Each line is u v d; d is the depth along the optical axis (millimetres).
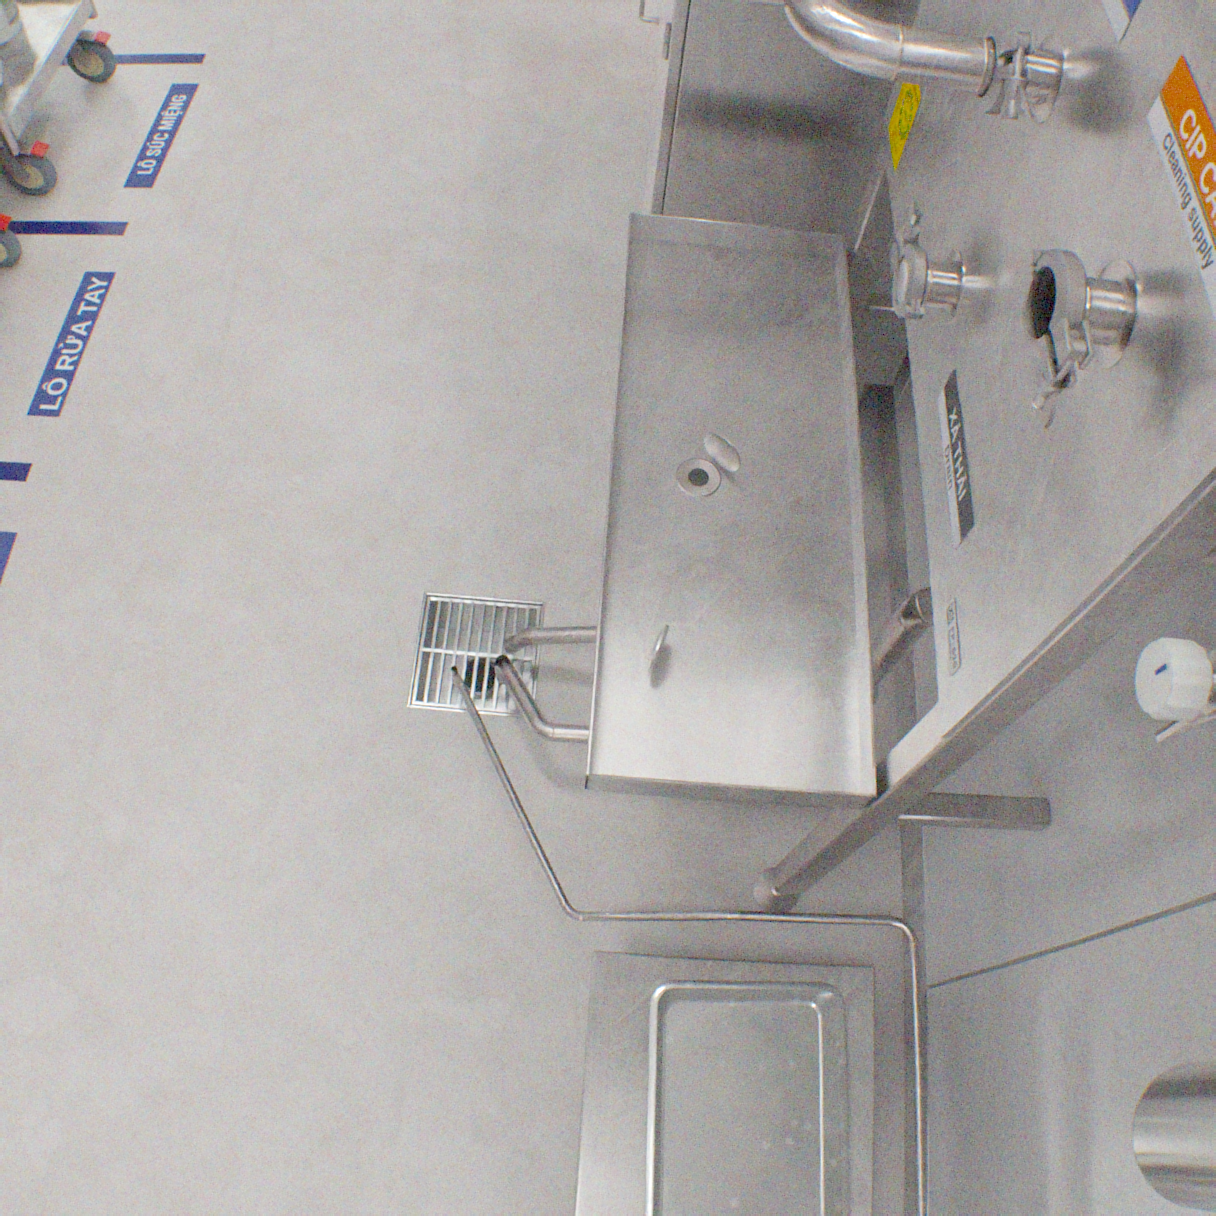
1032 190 681
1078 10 602
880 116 1249
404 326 1930
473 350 1913
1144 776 875
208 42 2295
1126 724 917
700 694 1043
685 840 1543
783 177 1357
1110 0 555
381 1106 1354
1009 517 702
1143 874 856
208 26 2324
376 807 1537
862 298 1322
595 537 1756
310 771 1554
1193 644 491
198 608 1658
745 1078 1196
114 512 1726
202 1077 1351
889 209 1180
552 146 2169
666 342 1234
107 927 1430
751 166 1345
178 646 1627
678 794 993
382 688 1619
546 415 1858
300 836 1510
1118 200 553
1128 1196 790
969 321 805
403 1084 1369
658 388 1203
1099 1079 876
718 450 1134
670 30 1165
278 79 2237
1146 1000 820
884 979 1466
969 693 752
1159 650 494
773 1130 1171
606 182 2128
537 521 1763
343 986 1421
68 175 2080
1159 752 853
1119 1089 839
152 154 2114
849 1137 1171
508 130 2186
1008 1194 1020
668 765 1009
